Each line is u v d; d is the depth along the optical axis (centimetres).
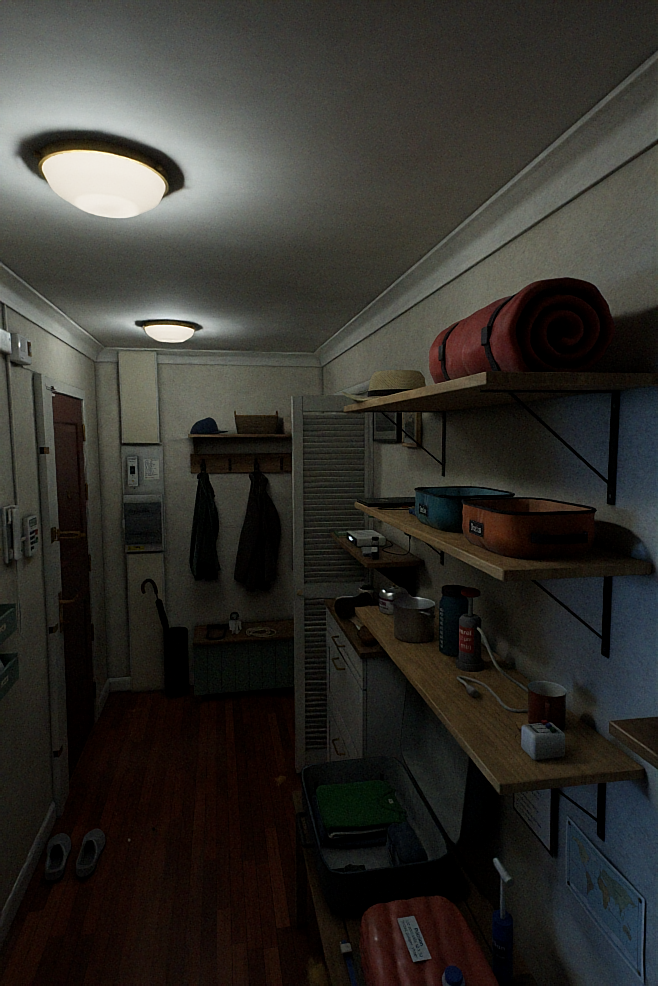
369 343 304.3
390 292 243.4
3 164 134.7
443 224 171.0
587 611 130.1
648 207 110.3
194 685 404.8
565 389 114.4
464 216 165.1
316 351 412.0
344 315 296.1
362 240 184.1
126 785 313.8
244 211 160.5
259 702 407.9
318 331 340.4
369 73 101.0
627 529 117.0
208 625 425.8
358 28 90.3
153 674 426.8
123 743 356.1
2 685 202.9
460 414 193.9
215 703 407.1
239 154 128.8
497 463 169.3
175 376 416.1
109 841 271.7
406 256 200.6
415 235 180.0
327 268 214.0
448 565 206.9
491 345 111.9
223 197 151.3
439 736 210.1
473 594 158.4
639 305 112.7
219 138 122.1
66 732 300.7
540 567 106.8
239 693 422.4
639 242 112.6
